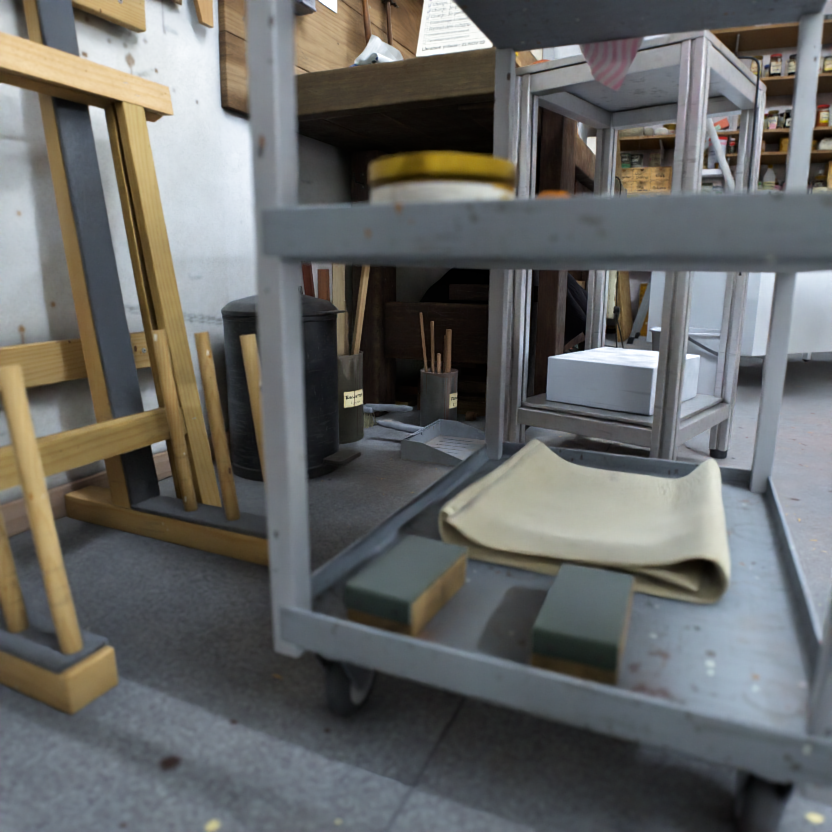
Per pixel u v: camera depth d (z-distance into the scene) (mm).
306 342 1291
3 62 819
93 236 995
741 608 607
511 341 1406
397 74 1317
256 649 737
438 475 1388
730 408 1490
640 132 4538
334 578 653
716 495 776
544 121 1550
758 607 609
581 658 491
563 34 896
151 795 522
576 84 1213
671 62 1088
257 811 509
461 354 1836
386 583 574
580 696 454
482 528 726
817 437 1736
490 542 702
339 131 1602
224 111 1409
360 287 1663
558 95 1365
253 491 1276
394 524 777
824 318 2503
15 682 646
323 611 601
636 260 385
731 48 4438
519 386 1414
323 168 1794
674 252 372
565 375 1403
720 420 1446
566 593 557
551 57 4033
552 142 1552
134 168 1015
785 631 566
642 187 4777
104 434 931
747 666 515
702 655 531
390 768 558
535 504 847
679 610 604
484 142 1725
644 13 814
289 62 470
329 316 1329
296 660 717
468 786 538
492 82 1242
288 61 468
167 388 989
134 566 942
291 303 504
